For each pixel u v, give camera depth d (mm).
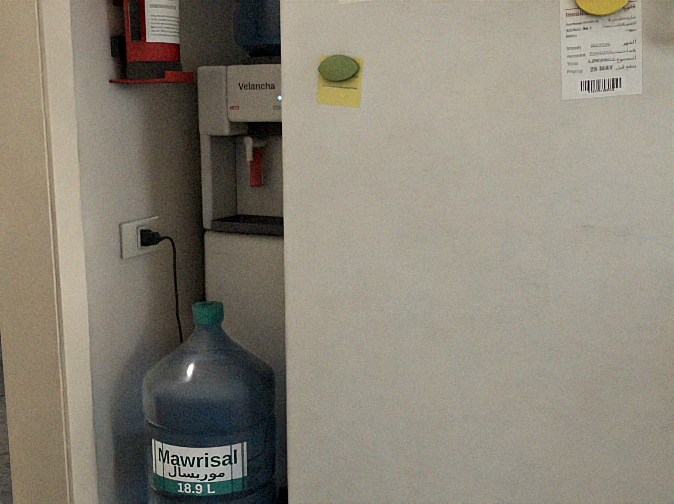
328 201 1326
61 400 1569
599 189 1144
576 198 1160
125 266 1710
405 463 1342
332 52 1282
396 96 1249
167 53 1585
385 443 1352
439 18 1202
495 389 1256
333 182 1317
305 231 1353
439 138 1231
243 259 1805
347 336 1351
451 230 1246
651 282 1135
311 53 1298
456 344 1271
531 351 1222
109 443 1703
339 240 1329
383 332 1322
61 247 1522
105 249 1650
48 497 1625
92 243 1615
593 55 1120
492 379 1255
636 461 1182
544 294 1201
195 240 1933
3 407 2427
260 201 1897
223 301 1846
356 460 1381
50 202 1506
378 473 1367
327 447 1401
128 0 1567
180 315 1899
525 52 1158
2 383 2639
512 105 1177
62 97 1499
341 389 1371
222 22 1973
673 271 1120
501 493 1279
